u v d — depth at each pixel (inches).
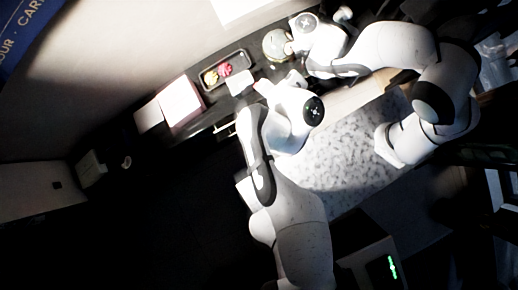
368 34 18.33
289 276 16.20
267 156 18.97
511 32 24.08
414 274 75.93
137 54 29.69
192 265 83.17
